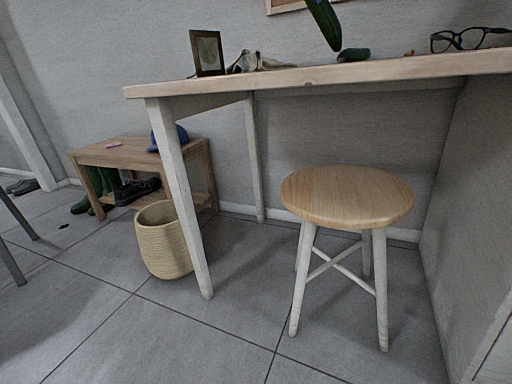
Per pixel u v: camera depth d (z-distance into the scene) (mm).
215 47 595
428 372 614
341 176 664
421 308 771
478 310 497
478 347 483
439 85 741
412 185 959
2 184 2277
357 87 834
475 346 493
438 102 809
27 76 1699
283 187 640
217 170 1349
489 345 470
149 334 777
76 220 1507
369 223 477
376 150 958
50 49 1480
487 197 513
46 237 1361
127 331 793
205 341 740
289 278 933
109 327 813
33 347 774
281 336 734
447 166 780
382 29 786
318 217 507
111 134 1595
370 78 340
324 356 670
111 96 1440
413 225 1027
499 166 481
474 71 293
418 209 990
